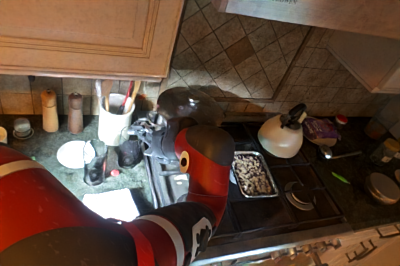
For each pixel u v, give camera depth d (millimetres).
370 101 1762
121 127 1117
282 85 1442
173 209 427
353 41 1209
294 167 1384
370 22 642
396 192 1329
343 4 589
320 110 1686
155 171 1099
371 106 1803
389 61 1074
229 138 621
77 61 698
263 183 1152
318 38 1302
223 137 612
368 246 1647
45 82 1088
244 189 1109
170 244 343
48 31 633
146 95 1259
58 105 1175
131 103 1119
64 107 1189
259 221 1123
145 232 320
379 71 1109
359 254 1538
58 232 240
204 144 608
